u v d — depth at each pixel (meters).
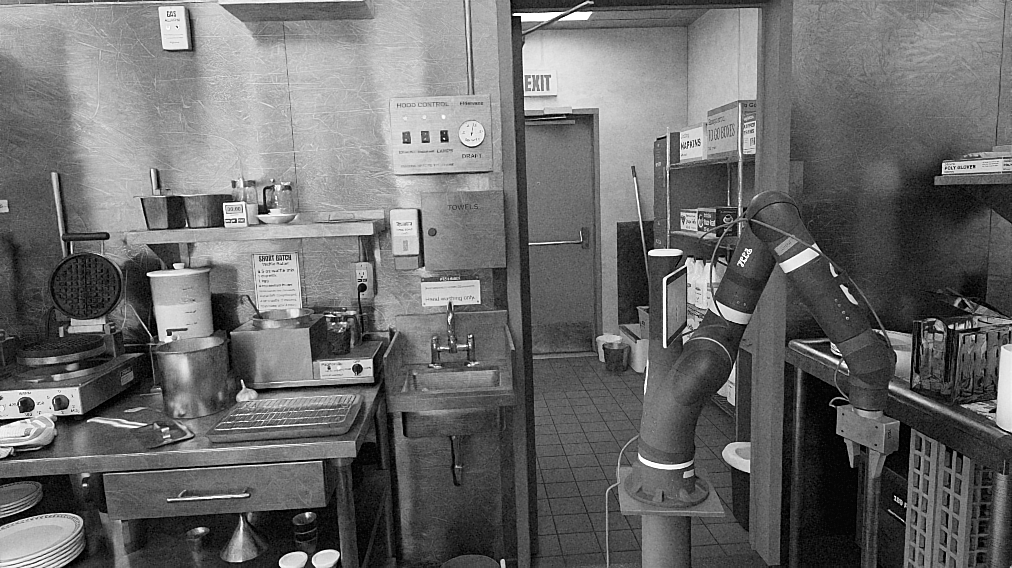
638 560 2.454
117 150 2.047
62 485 2.111
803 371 2.170
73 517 1.732
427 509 2.280
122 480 1.436
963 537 1.586
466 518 2.294
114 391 1.807
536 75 5.112
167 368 1.624
